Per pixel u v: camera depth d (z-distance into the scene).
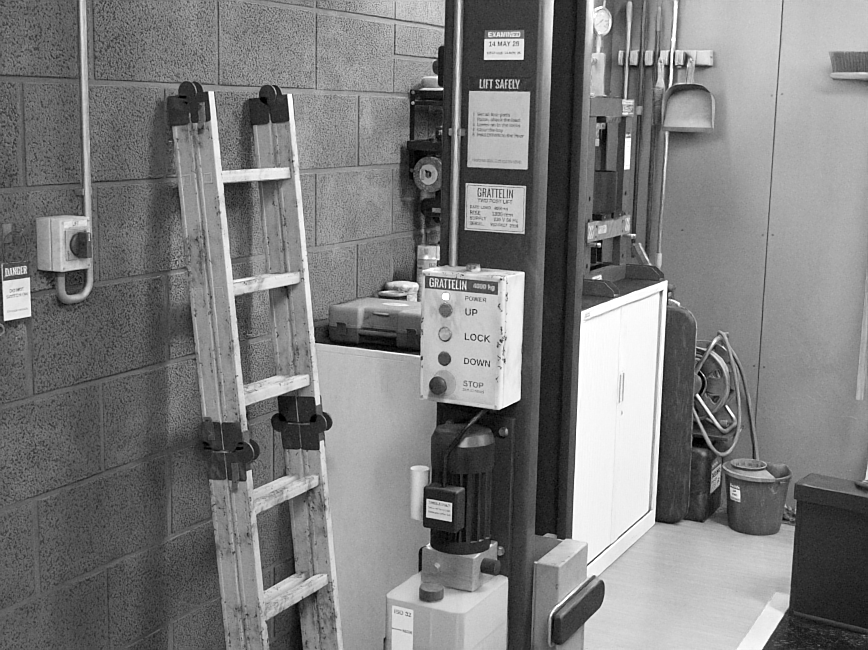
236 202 3.341
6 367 2.673
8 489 2.713
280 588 3.365
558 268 2.926
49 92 2.707
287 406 3.429
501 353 2.575
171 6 3.032
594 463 4.666
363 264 3.962
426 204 4.192
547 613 2.803
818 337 5.464
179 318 3.175
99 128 2.853
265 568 3.642
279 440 3.634
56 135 2.737
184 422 3.235
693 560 4.979
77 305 2.846
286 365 3.419
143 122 2.983
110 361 2.961
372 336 3.640
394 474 3.608
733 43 5.456
